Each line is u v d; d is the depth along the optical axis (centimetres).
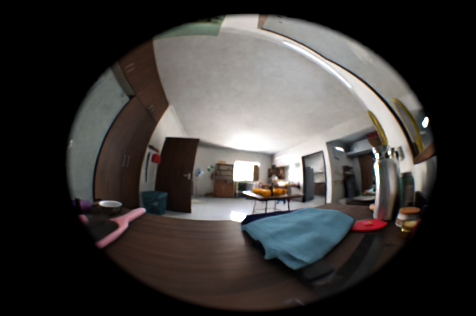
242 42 44.8
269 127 283.6
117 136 58.1
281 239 11.8
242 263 7.4
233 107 196.5
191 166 200.1
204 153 469.0
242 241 13.6
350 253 5.1
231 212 218.0
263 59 75.4
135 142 95.9
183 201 177.0
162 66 57.8
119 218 7.3
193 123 254.6
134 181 99.7
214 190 409.5
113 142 53.8
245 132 321.6
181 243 9.8
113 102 32.2
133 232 7.1
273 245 10.2
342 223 13.0
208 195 420.9
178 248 8.3
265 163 564.8
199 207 231.0
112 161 56.1
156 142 160.2
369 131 200.9
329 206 32.9
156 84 82.1
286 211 27.8
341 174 263.2
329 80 90.7
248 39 39.6
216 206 262.8
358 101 111.1
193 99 158.0
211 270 5.4
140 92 62.6
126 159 81.7
